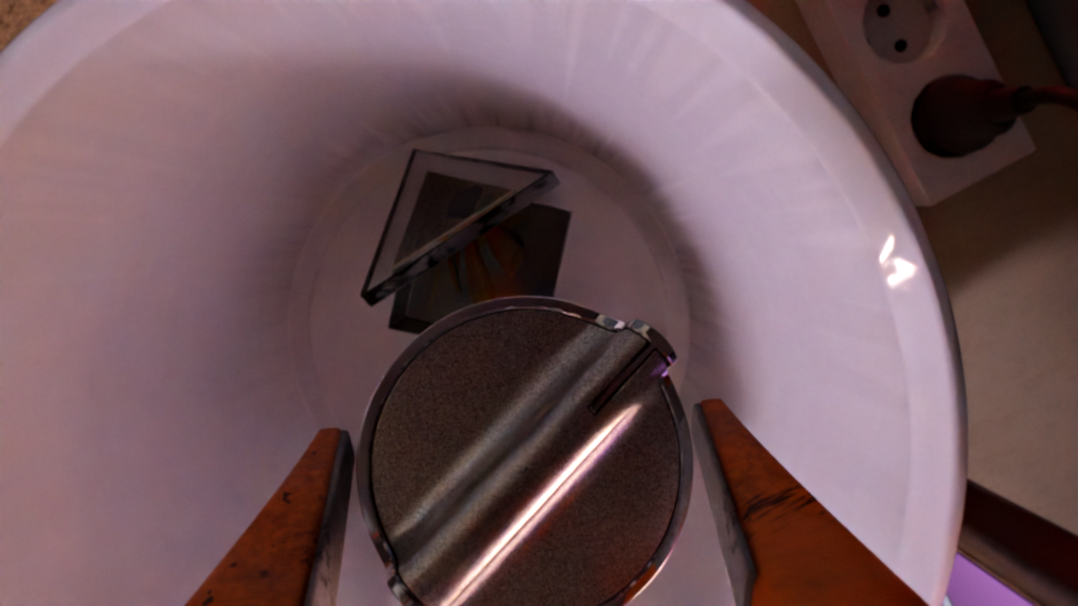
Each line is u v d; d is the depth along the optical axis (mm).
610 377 137
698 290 456
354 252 486
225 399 413
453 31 298
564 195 481
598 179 481
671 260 485
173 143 299
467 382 148
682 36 228
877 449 253
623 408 138
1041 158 481
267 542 127
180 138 300
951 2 433
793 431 321
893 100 438
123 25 224
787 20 476
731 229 348
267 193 400
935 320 224
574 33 272
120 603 302
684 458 151
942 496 229
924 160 441
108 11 221
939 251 487
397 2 266
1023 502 501
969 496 308
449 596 131
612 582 147
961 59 436
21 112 226
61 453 297
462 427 147
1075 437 497
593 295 486
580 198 481
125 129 269
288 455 453
